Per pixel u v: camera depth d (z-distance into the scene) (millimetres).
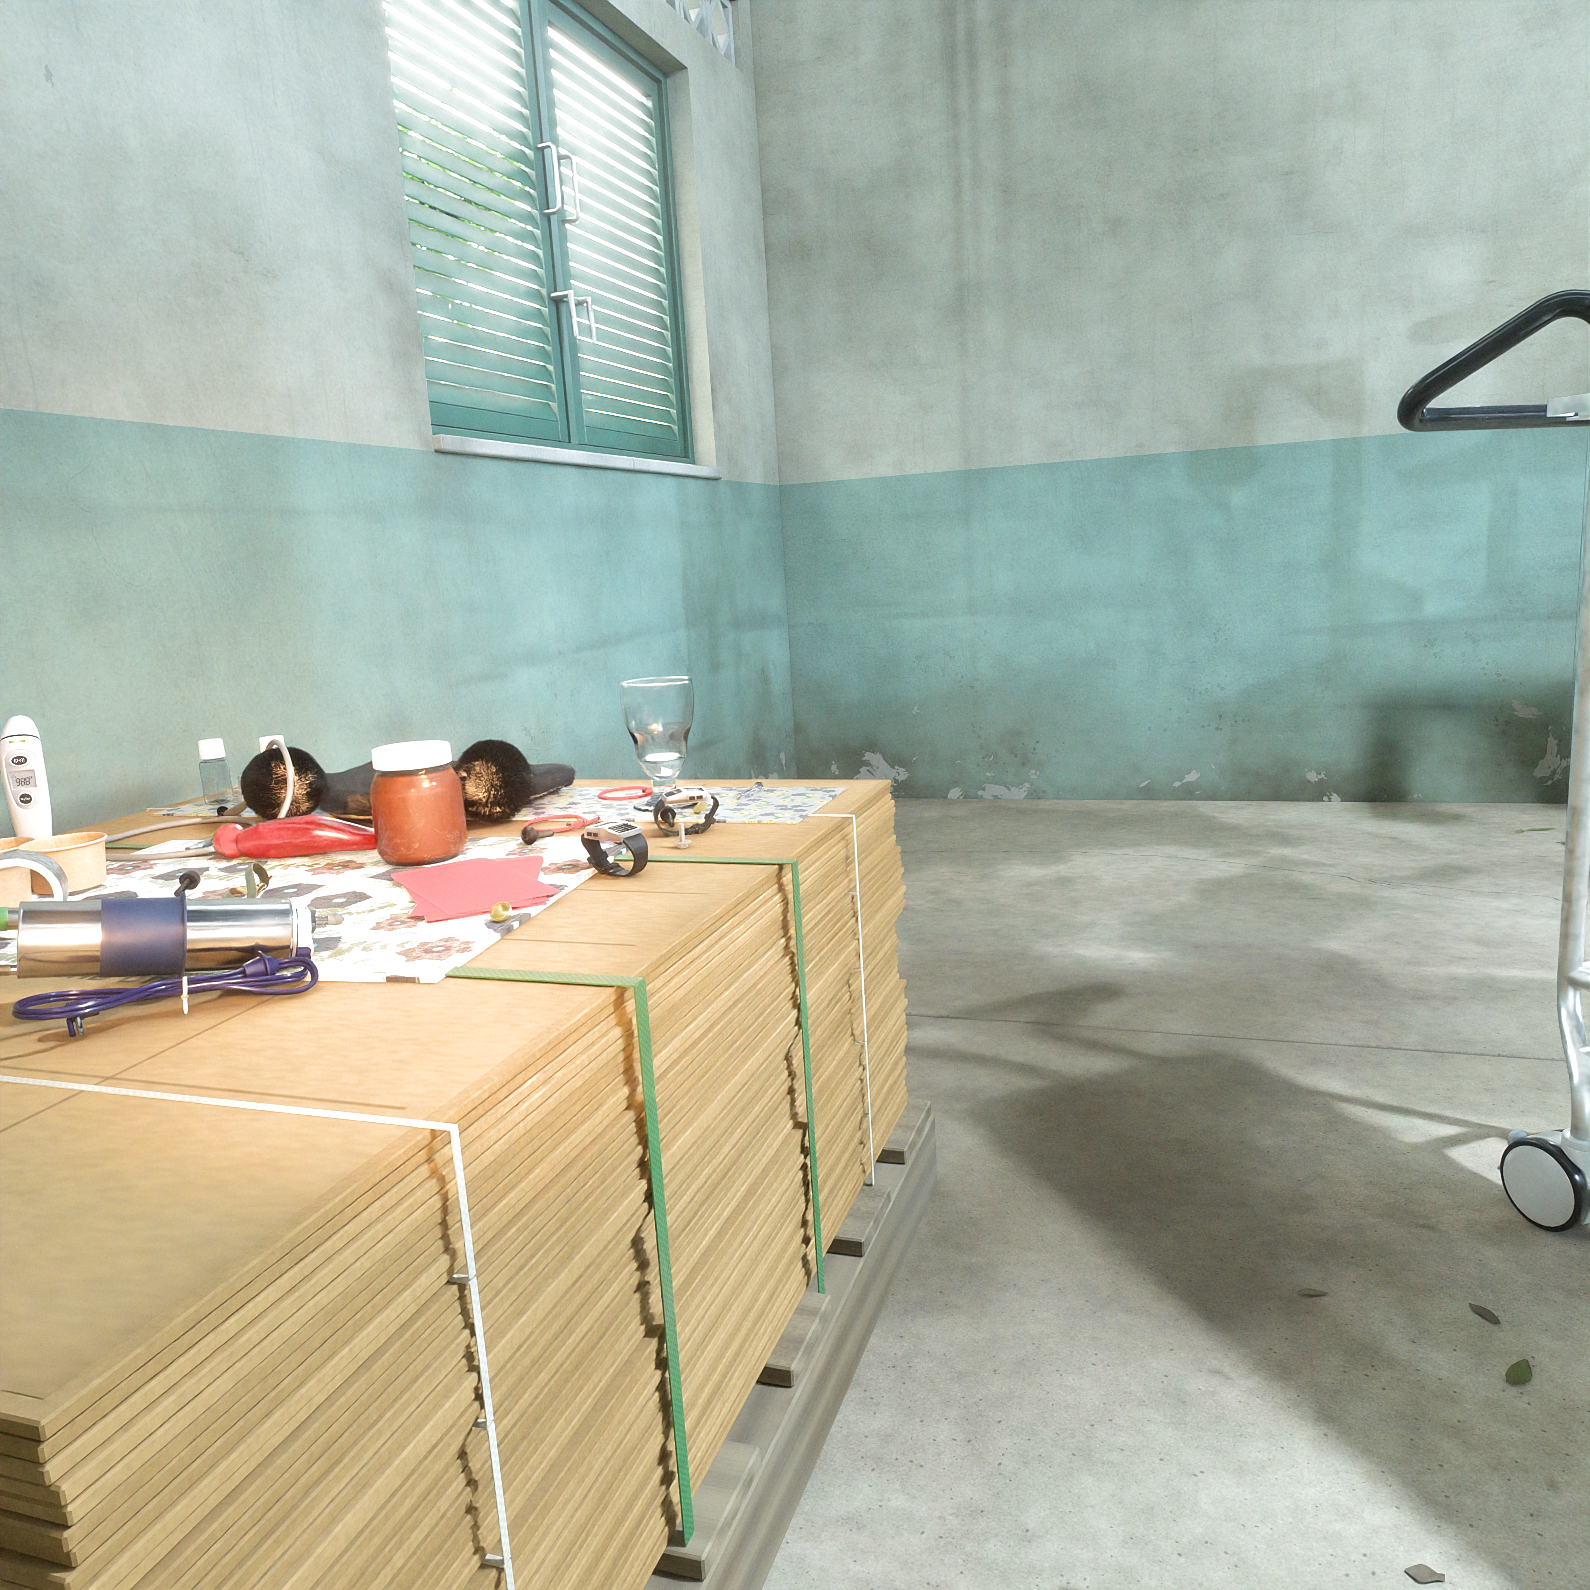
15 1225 545
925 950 2536
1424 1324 1261
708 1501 925
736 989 1000
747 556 3782
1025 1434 1140
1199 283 3503
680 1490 874
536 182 2780
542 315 2832
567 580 2767
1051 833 3487
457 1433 624
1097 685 3826
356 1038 744
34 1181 586
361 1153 594
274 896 1085
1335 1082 1821
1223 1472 1080
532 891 1025
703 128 3445
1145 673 3770
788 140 3802
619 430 3165
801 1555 1018
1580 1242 1386
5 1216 554
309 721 2000
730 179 3631
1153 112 3454
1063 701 3871
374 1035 748
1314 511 3524
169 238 1730
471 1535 657
